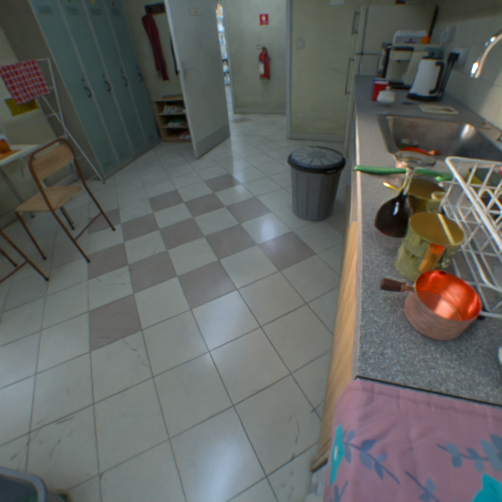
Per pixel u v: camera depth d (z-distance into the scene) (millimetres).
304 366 1188
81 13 2192
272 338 1312
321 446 728
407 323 335
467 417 242
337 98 2991
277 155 3076
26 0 1772
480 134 907
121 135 3007
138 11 2915
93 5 2282
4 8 1857
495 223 445
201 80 2814
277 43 3852
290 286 1564
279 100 4457
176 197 2460
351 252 988
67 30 2111
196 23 2485
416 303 312
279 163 2894
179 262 1778
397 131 1122
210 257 1797
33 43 2004
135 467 904
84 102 2442
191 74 2632
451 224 358
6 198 2300
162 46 3134
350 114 2529
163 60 3183
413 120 1072
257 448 943
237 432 991
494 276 381
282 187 2469
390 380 281
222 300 1515
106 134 2791
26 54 2093
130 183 2790
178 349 1290
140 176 2909
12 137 2252
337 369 759
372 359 302
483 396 255
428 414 249
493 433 228
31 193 2421
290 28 2630
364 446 233
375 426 246
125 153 3128
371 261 427
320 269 1651
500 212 472
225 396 1104
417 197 421
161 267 1751
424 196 419
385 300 366
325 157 1791
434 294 362
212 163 3013
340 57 2690
